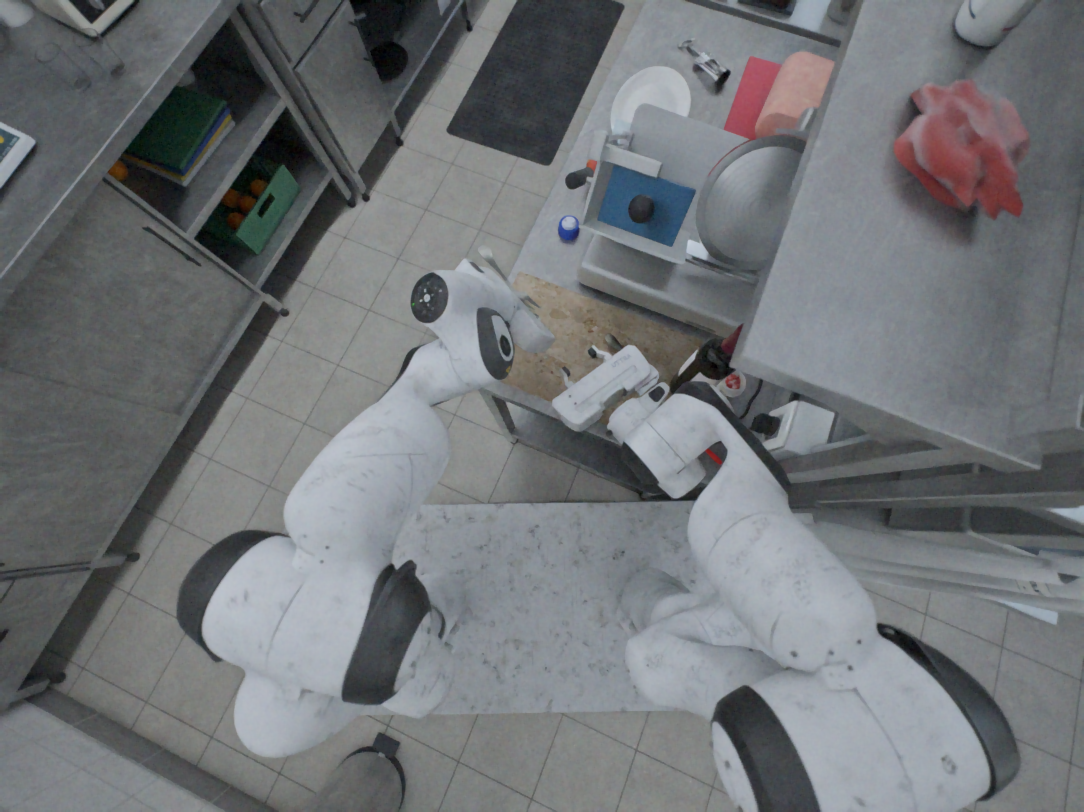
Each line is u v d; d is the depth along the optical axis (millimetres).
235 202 1788
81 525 1463
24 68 1173
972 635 1653
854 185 416
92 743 1492
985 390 368
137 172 1474
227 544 370
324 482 348
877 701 312
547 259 1028
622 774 1554
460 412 1869
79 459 1375
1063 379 359
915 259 397
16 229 1056
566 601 978
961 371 372
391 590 357
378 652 337
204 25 1214
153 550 1743
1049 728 1579
